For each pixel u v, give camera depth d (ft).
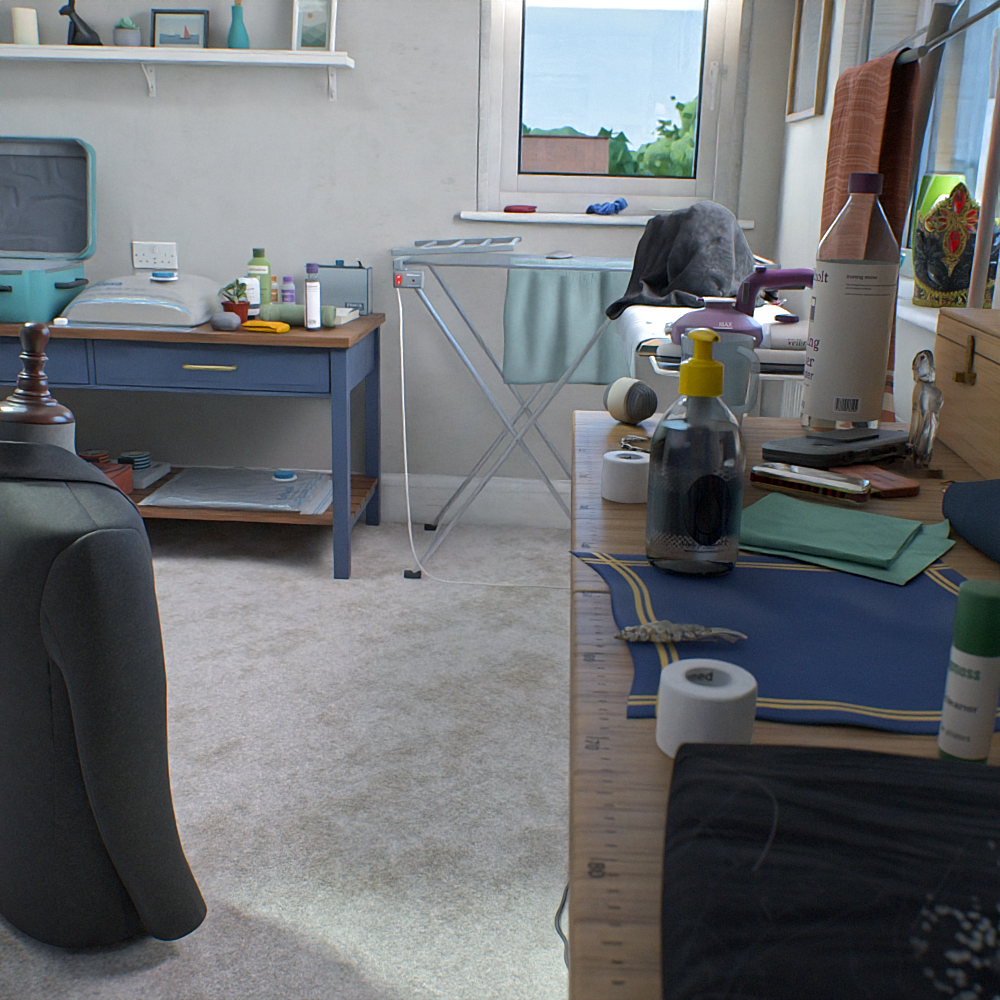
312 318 10.523
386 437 12.648
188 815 6.881
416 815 6.951
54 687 5.309
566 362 10.638
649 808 1.567
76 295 11.323
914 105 4.235
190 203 12.080
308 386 10.489
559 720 8.227
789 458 3.445
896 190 4.456
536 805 7.100
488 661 9.198
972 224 6.506
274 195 12.009
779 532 2.786
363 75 11.636
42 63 11.781
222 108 11.801
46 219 11.763
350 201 11.981
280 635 9.597
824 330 3.859
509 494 12.684
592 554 2.623
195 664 8.987
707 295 7.845
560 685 8.798
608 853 1.459
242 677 8.780
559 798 7.188
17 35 11.436
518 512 12.734
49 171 11.714
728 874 1.235
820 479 3.110
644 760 1.697
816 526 2.845
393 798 7.134
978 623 1.633
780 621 2.252
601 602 2.329
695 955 1.113
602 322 10.576
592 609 2.290
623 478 3.030
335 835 6.717
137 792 5.272
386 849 6.592
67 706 5.366
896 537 2.774
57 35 11.699
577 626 2.202
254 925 5.894
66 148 11.701
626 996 1.204
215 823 6.805
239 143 11.886
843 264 3.769
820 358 3.889
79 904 5.537
